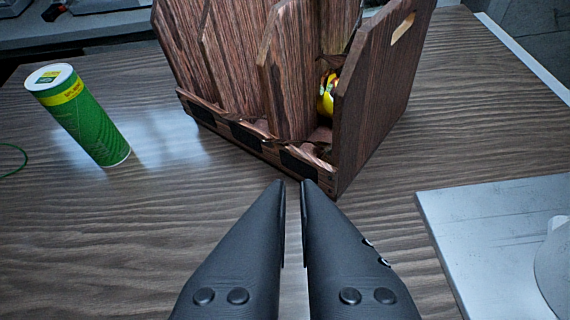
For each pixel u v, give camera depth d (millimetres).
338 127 347
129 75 751
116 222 486
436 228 413
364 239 84
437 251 402
